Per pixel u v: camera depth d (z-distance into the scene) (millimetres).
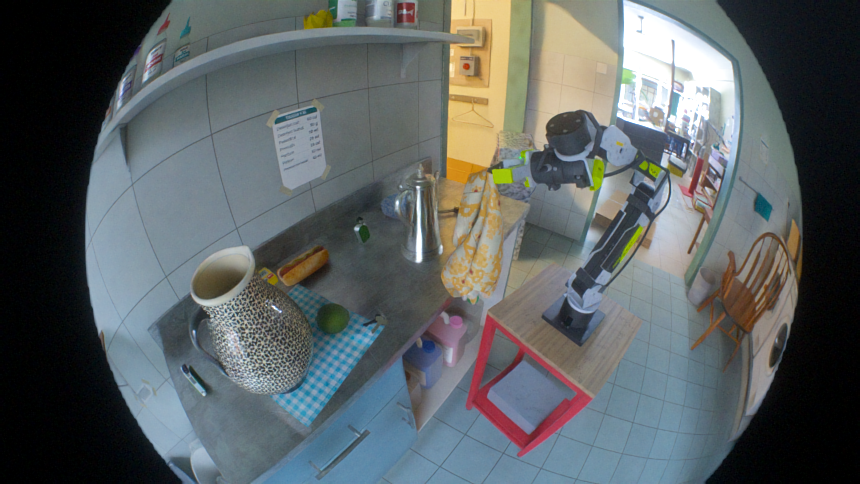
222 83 405
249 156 551
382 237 824
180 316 442
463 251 623
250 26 382
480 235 609
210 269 321
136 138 236
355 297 628
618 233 567
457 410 1160
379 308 605
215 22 287
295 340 360
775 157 618
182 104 333
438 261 743
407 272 705
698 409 848
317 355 489
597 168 393
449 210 936
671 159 4205
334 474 469
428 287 664
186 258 461
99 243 147
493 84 2076
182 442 342
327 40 477
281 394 403
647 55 6061
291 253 738
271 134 581
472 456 959
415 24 652
